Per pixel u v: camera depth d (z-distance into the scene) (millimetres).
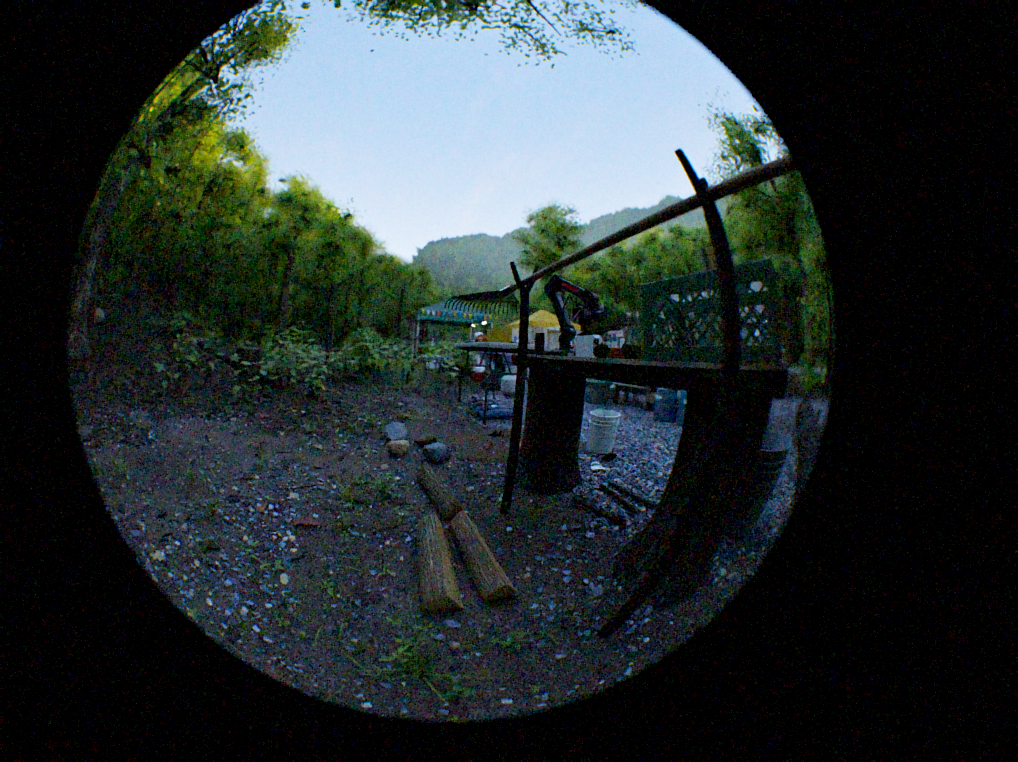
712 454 169
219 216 5916
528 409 1163
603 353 669
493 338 2088
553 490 937
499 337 2030
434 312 9405
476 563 477
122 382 680
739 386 211
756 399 184
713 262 1332
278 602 206
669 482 388
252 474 760
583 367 698
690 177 180
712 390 279
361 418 1990
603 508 721
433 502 865
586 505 759
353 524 651
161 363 1173
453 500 794
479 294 1125
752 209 2929
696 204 207
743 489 149
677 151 176
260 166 14147
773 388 122
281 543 441
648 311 483
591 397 2890
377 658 136
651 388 2402
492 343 1989
